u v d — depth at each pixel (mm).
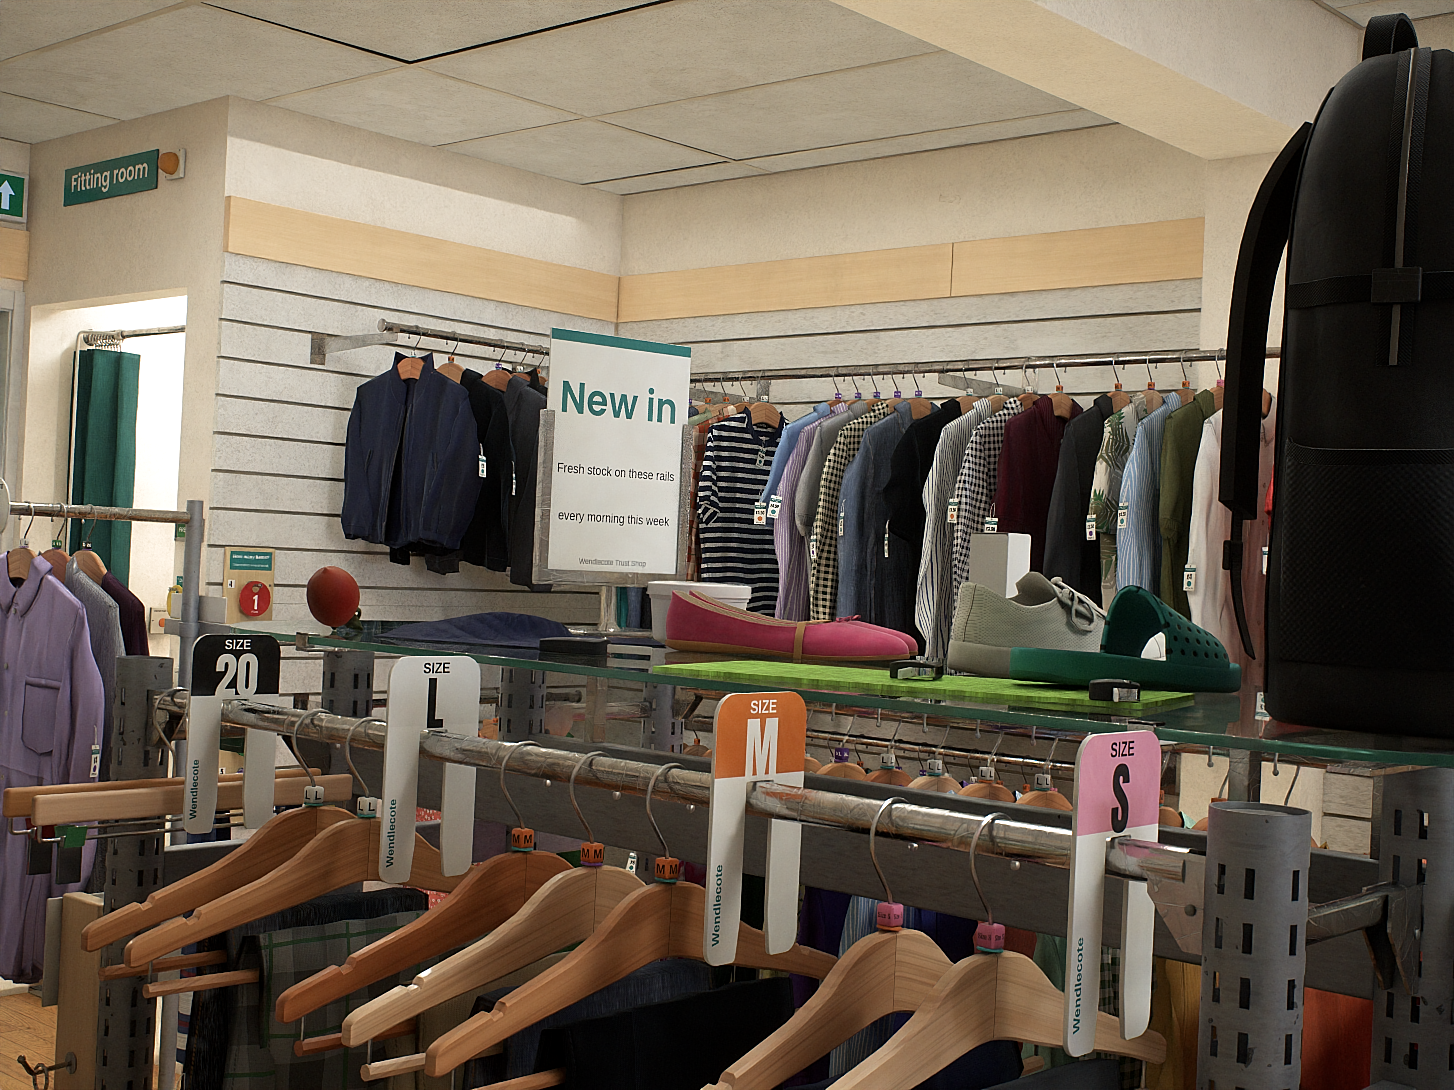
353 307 5040
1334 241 1229
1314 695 1216
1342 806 4139
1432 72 1254
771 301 5355
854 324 5155
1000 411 4195
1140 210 4570
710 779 1277
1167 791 4434
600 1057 1243
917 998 1193
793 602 4448
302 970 1492
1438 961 1164
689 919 1324
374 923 1552
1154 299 4514
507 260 5440
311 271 4933
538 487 2087
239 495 4784
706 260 5581
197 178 4837
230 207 4726
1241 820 985
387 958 1318
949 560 4188
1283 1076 981
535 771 1396
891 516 4198
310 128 4938
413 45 4231
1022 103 4472
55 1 3988
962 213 4939
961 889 1423
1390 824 1185
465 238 5355
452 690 1512
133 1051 1832
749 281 5417
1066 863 1078
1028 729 1983
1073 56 3489
